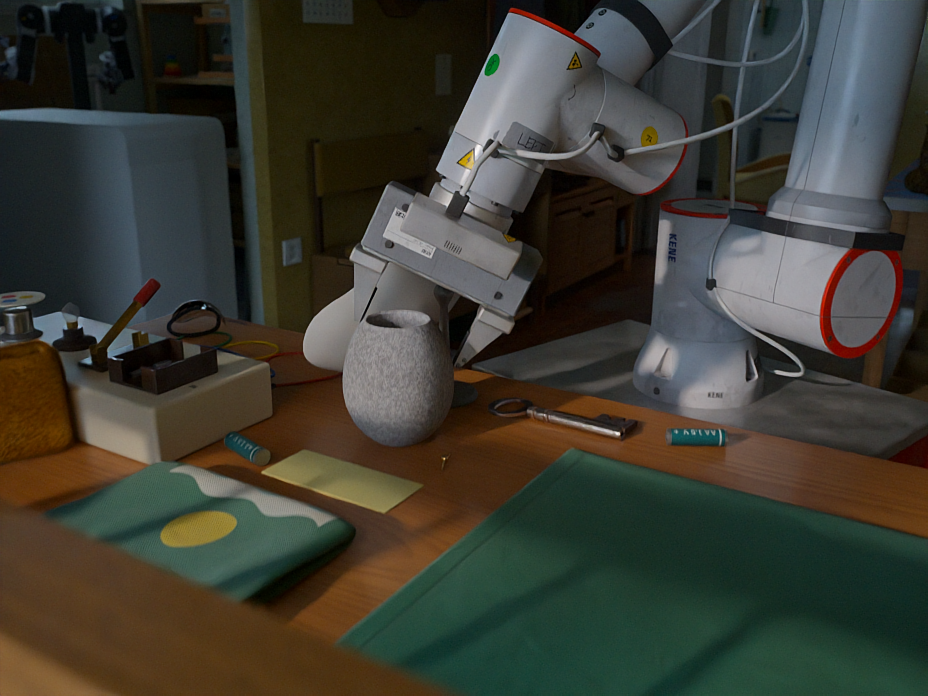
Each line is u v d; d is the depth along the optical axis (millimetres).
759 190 4840
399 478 694
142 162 2417
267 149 2742
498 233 682
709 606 531
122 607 199
